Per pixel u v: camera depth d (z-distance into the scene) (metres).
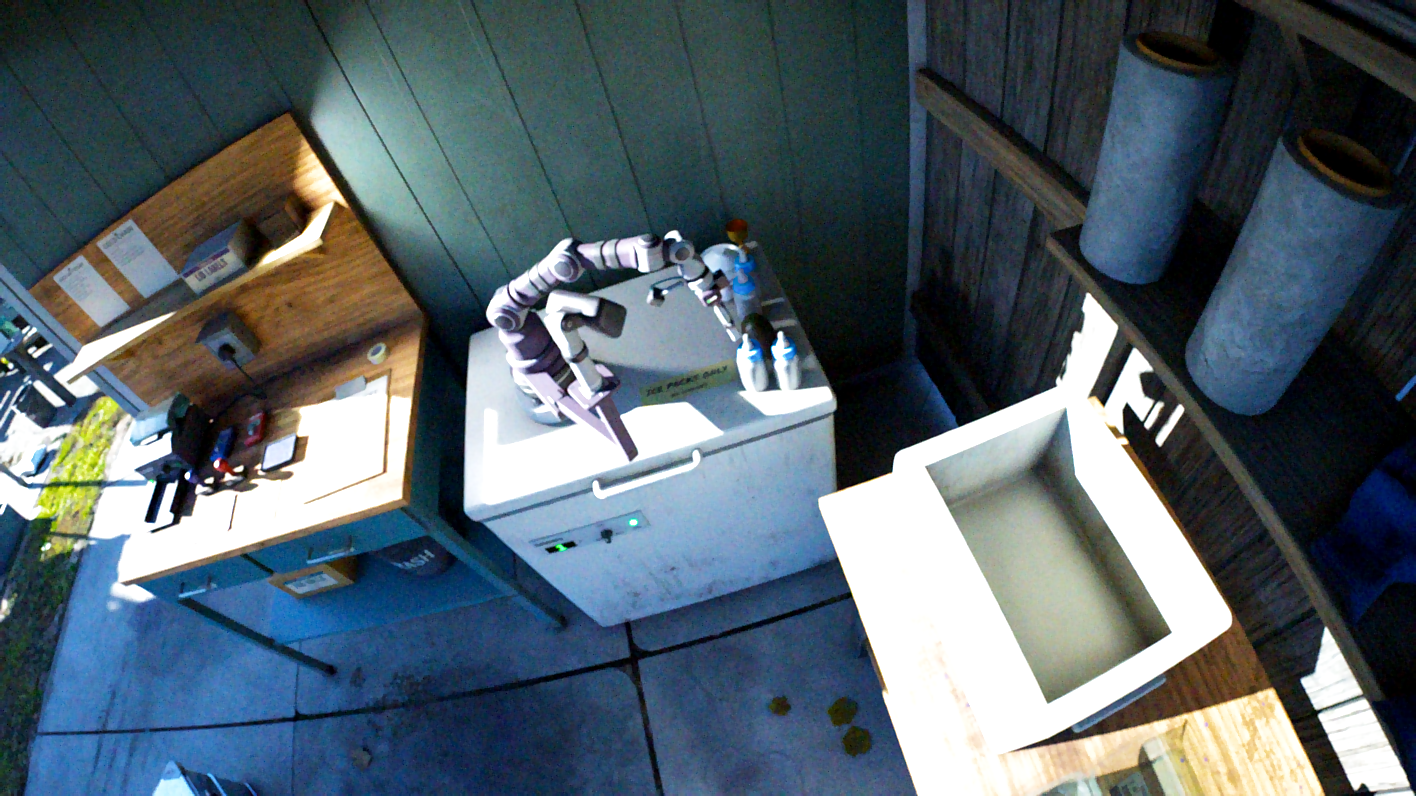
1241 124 0.535
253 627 2.026
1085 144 0.865
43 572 2.542
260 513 1.180
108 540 2.568
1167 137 0.422
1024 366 1.343
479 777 1.545
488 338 1.453
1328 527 0.349
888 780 1.339
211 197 1.083
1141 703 0.646
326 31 0.947
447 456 1.964
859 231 1.632
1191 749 0.582
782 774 1.413
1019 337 1.328
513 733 1.620
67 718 1.851
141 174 1.004
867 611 0.844
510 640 1.819
